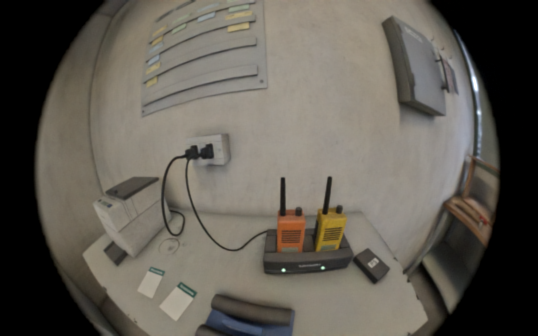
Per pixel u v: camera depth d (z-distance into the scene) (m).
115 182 0.528
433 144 0.304
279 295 0.196
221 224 0.416
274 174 0.413
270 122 0.367
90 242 0.345
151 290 0.153
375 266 0.193
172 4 0.205
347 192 0.410
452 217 0.395
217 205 0.469
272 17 0.257
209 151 0.326
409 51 0.159
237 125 0.377
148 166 0.454
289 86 0.331
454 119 0.220
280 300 0.185
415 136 0.316
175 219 0.424
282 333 0.115
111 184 0.545
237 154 0.404
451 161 0.295
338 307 0.148
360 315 0.115
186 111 0.374
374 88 0.298
